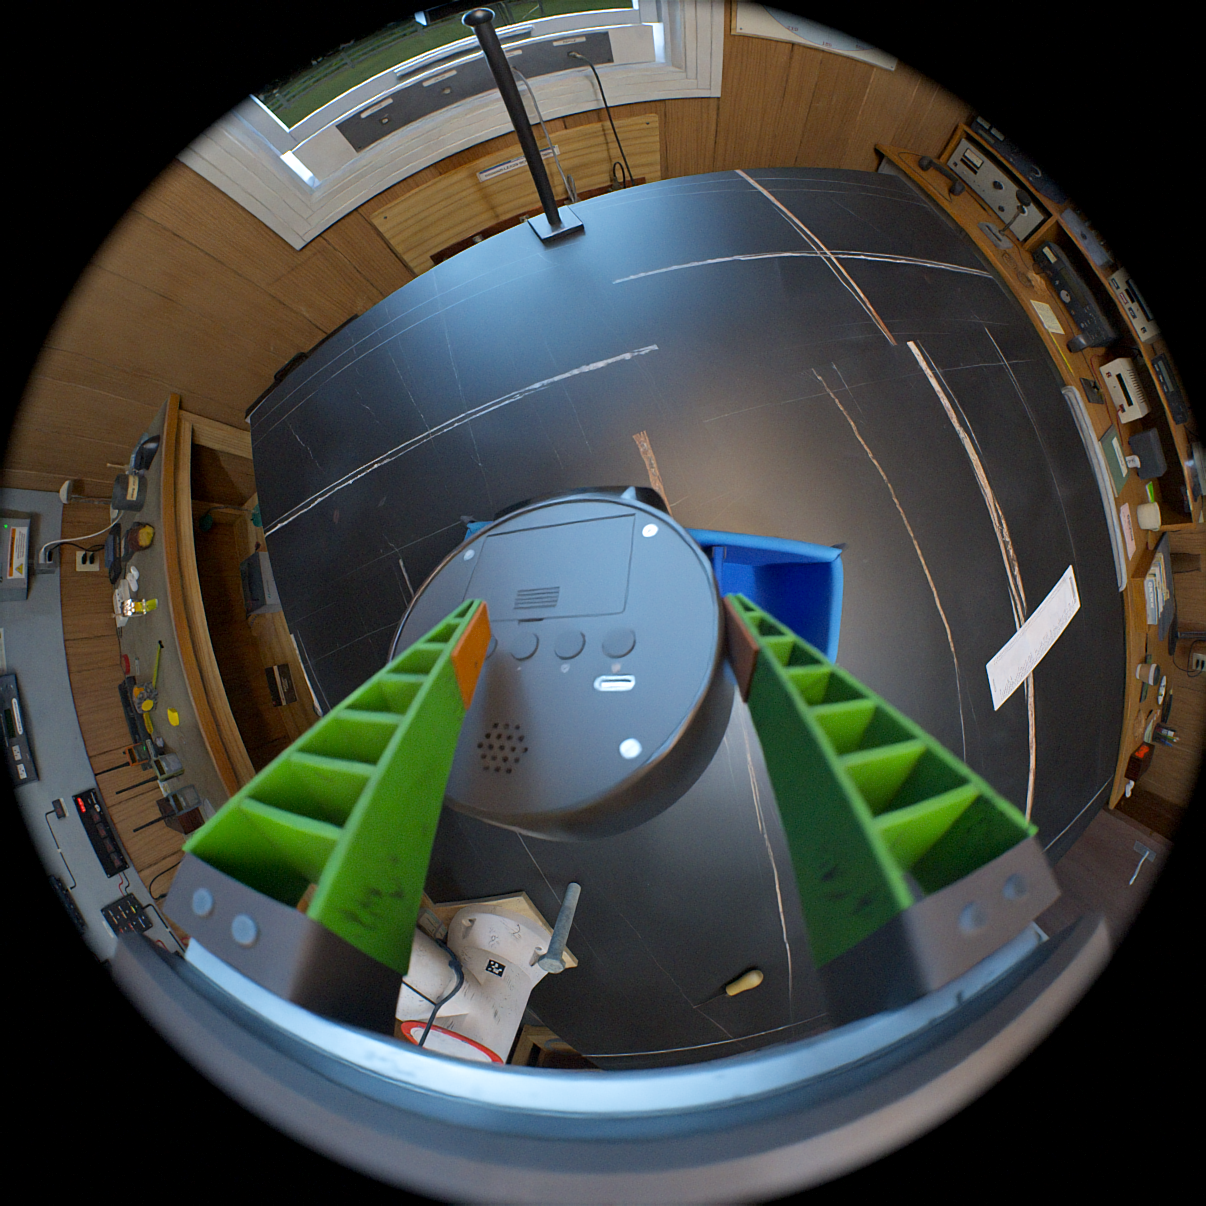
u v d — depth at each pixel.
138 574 0.597
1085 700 0.334
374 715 0.063
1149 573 0.349
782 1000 0.413
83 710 0.418
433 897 0.462
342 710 0.063
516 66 0.258
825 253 0.366
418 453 0.434
